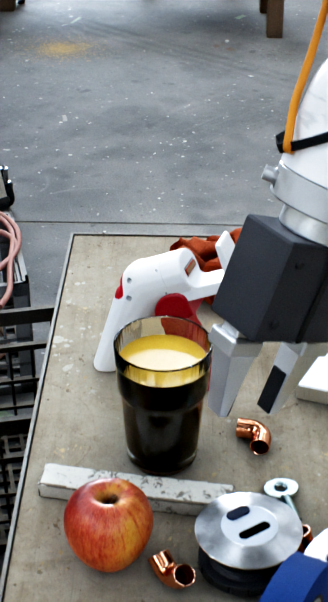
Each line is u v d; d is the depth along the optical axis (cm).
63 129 344.4
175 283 85.9
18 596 69.4
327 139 55.7
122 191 300.7
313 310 61.0
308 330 62.0
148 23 466.7
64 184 304.7
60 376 93.3
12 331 233.7
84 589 70.3
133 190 301.5
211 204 293.9
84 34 449.4
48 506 77.9
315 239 58.9
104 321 101.7
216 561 69.3
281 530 69.3
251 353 61.4
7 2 486.0
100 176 310.1
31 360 191.1
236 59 418.1
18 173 311.7
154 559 70.7
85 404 89.7
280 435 86.3
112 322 90.7
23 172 312.4
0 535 175.4
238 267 60.4
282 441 85.6
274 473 81.9
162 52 424.9
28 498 78.7
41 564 72.3
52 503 78.3
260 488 80.3
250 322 59.4
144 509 70.0
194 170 315.0
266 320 59.1
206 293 85.8
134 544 69.0
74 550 70.2
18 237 213.0
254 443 84.8
